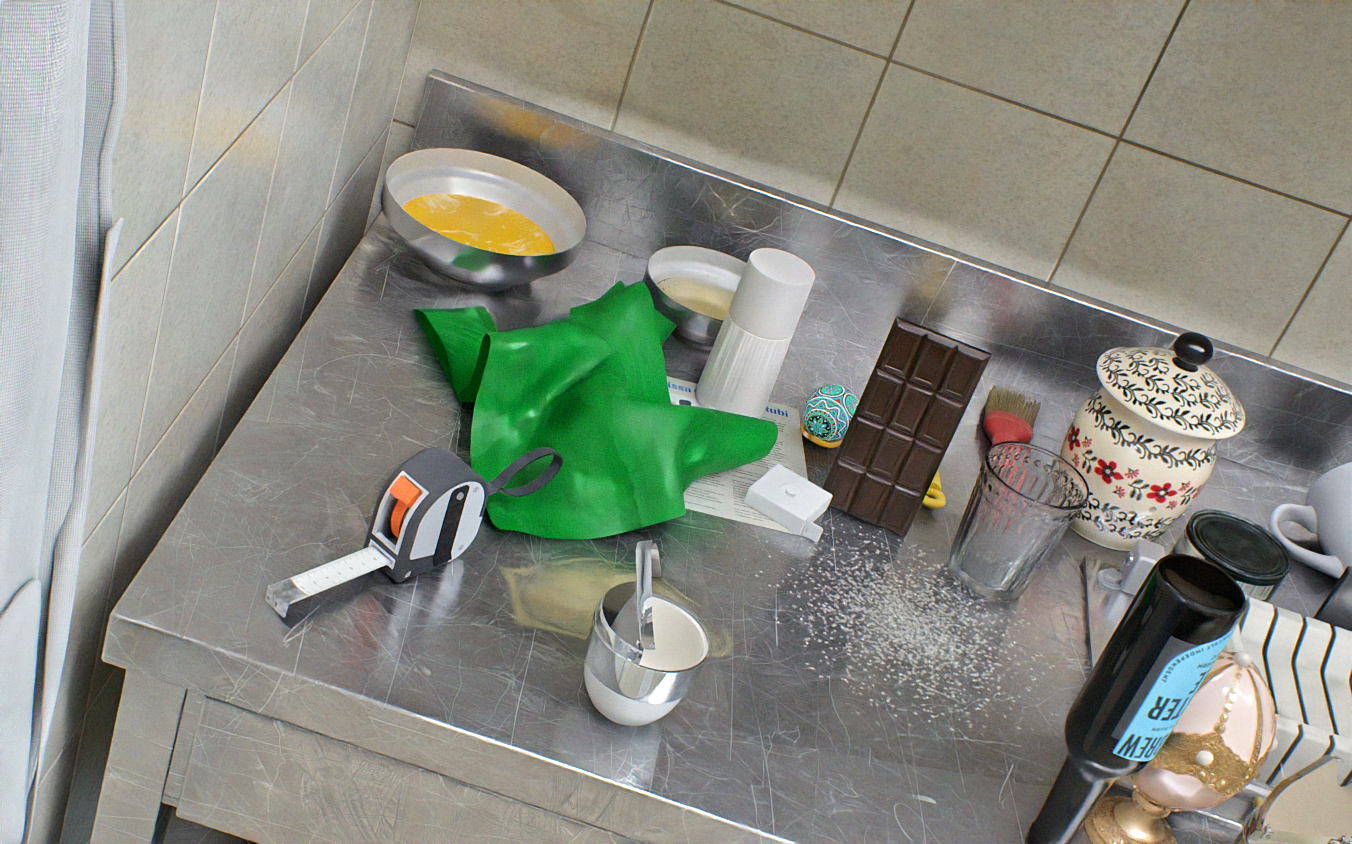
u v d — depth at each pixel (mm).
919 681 1323
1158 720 1118
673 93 1651
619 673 1153
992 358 1702
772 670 1286
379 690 1160
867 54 1606
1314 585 1584
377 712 1154
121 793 1260
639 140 1679
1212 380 1486
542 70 1660
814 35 1605
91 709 1321
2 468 731
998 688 1343
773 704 1257
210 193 1144
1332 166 1593
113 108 751
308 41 1265
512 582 1280
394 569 1239
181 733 1224
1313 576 1595
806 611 1351
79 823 1422
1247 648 1414
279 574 1219
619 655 1147
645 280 1592
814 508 1430
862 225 1657
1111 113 1599
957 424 1402
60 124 659
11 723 850
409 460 1230
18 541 779
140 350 1109
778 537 1415
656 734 1200
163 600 1170
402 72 1673
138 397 1143
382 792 1197
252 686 1159
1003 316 1679
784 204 1656
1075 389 1705
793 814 1178
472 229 1601
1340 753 1306
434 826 1205
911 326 1373
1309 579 1589
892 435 1418
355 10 1382
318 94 1354
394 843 1218
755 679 1273
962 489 1546
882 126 1636
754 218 1668
